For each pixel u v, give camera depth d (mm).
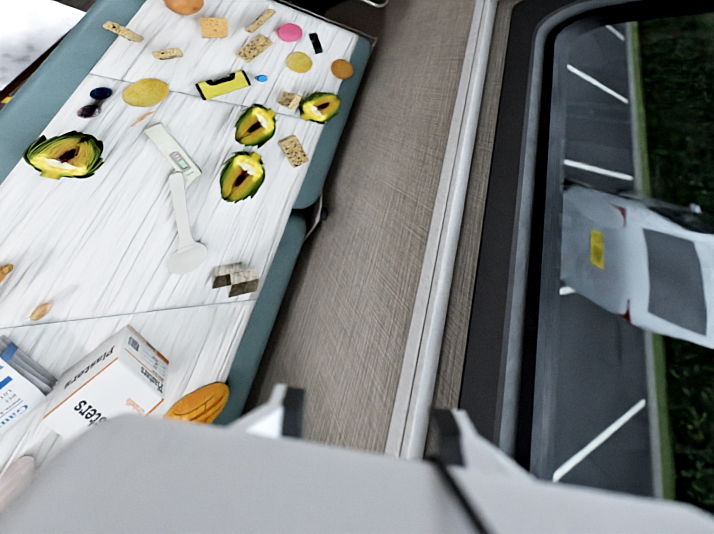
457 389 286
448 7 622
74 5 1020
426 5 700
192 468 71
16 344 335
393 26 786
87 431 80
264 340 474
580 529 62
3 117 363
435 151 456
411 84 592
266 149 524
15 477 304
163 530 58
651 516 65
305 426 401
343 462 74
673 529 62
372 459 75
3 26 499
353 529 60
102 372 331
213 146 479
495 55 454
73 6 1018
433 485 69
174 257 418
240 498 65
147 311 400
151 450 75
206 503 63
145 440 78
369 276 439
